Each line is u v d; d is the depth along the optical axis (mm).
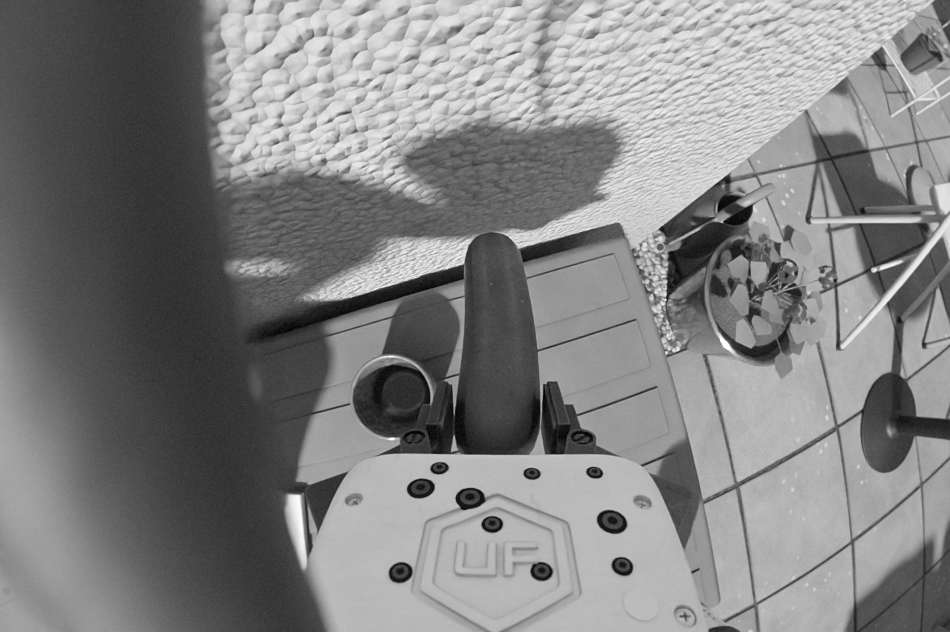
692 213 909
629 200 423
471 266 232
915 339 968
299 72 132
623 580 70
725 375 976
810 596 843
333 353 444
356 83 149
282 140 168
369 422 368
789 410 953
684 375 980
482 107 192
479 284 223
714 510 915
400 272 454
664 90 211
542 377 435
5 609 114
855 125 1112
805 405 953
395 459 115
